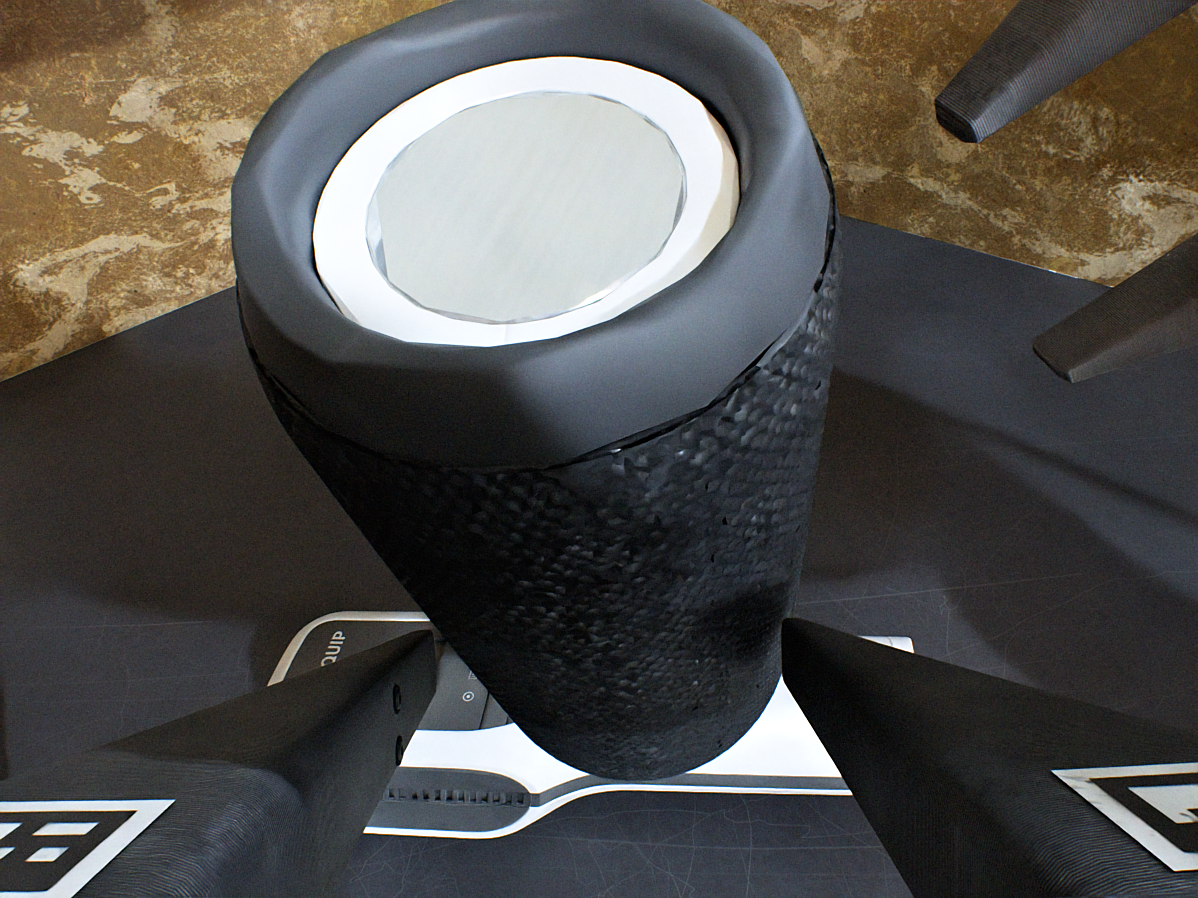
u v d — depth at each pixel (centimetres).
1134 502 41.4
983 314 56.5
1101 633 35.7
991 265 61.7
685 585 12.1
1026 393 49.3
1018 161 58.4
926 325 56.2
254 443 53.7
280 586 43.3
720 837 30.6
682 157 10.8
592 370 8.5
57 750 36.6
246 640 40.6
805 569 40.4
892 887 28.5
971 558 39.8
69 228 63.5
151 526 48.2
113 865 6.8
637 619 12.5
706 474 10.0
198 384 60.4
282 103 11.0
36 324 64.4
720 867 29.7
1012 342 53.6
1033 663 34.9
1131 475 43.0
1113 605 36.7
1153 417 46.3
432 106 11.8
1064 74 12.9
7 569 46.6
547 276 10.1
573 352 8.4
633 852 30.5
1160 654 34.5
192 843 7.3
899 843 9.9
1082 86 53.3
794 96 10.0
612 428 9.0
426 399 8.7
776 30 67.6
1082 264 58.4
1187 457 43.5
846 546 41.3
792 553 14.8
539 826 31.7
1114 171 54.2
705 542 11.3
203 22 64.3
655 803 31.9
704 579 12.2
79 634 42.0
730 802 31.6
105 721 37.6
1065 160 56.1
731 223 10.1
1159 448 44.3
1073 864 6.6
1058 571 38.6
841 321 57.7
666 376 8.8
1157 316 16.3
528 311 9.9
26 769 35.9
